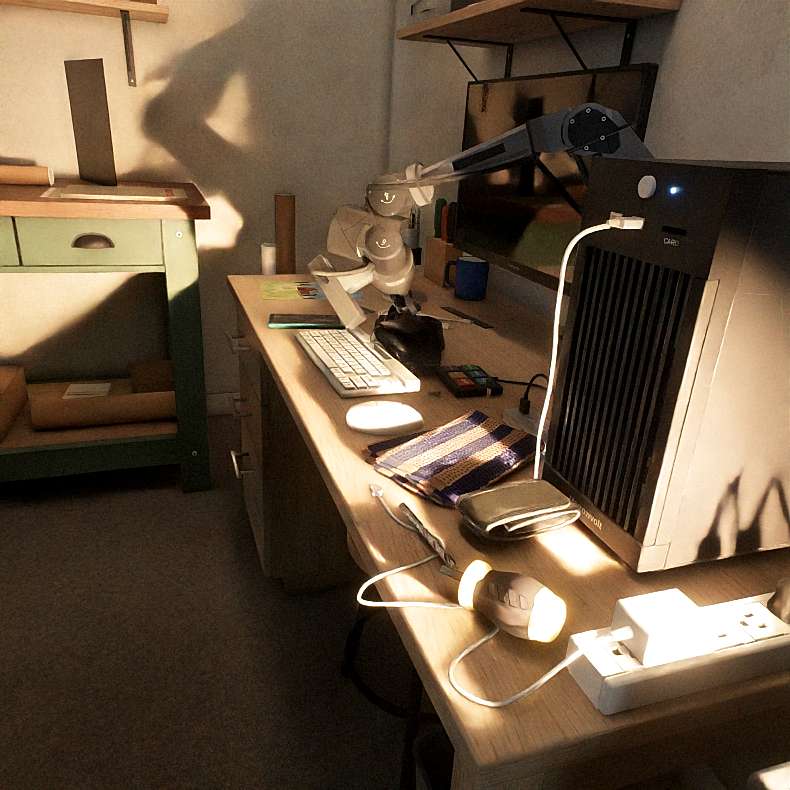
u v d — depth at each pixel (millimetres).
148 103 2212
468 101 1333
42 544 1839
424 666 517
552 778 530
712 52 1074
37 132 2145
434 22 1437
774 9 970
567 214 1045
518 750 445
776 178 493
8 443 1951
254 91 2301
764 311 540
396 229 940
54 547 1828
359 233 955
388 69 2417
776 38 969
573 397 692
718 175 492
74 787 1195
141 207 1728
